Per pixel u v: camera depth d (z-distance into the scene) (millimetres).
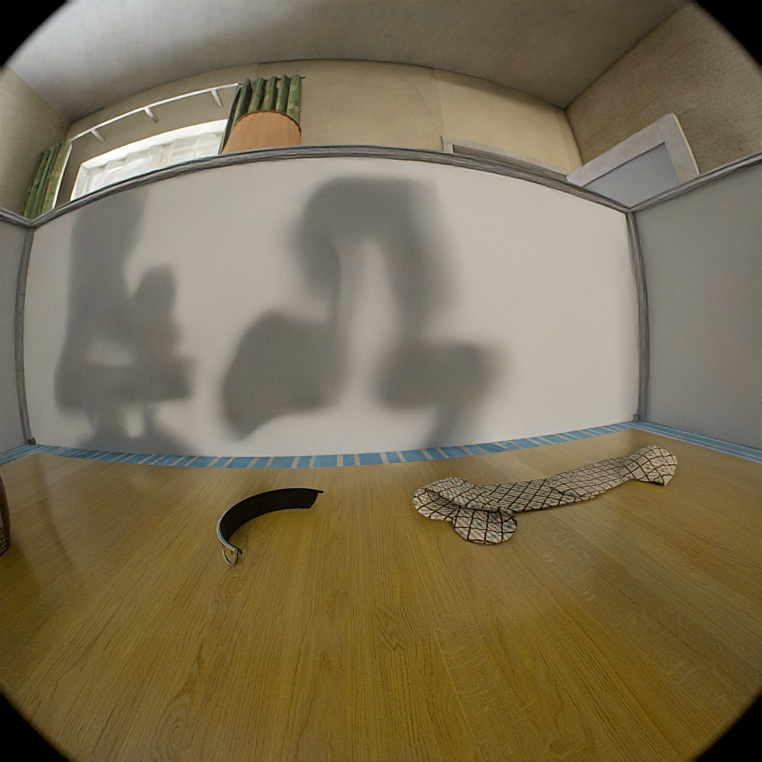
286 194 482
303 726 81
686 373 485
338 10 705
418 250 524
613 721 53
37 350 418
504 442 568
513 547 236
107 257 436
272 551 242
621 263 593
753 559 95
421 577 210
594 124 1096
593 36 603
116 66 593
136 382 472
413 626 158
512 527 257
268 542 256
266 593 185
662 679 61
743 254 281
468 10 676
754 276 266
